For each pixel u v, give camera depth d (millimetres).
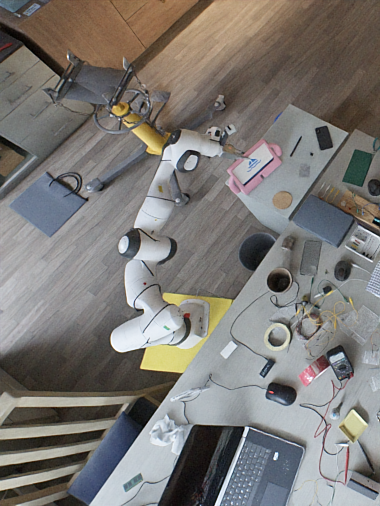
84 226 2554
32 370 2199
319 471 1408
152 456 1420
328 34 3288
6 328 2288
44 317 2317
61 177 2687
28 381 2176
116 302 2360
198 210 2614
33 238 2515
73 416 2111
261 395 1508
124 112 2304
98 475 1531
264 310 1638
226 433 1374
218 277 2433
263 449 1421
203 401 1496
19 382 2173
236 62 3146
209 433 1318
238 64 3138
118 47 2808
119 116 2308
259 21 3336
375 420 1480
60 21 2396
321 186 1880
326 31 3302
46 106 2517
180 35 3255
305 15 3375
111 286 2398
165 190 1597
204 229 2560
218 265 2464
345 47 3232
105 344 2262
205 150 1573
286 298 1660
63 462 2025
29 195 2635
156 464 1411
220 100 2873
